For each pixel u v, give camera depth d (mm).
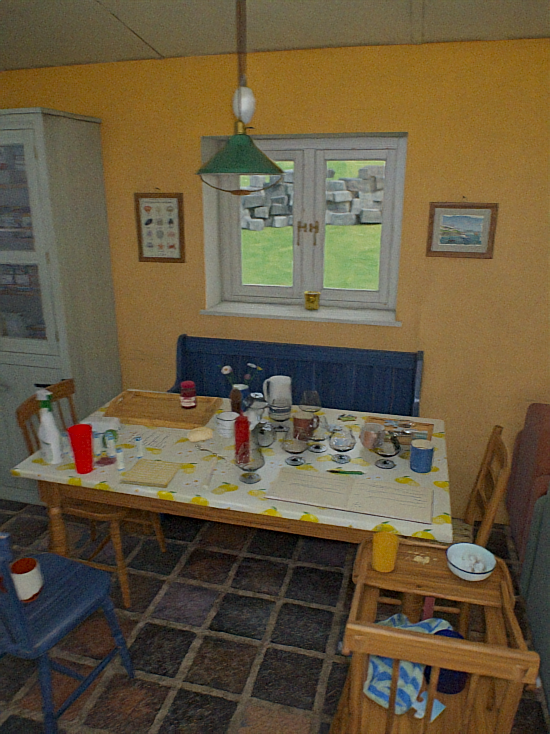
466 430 2809
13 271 2667
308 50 2461
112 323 3098
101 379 3034
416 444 1952
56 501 2008
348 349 2799
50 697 1610
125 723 1814
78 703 1884
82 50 2558
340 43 2381
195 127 2695
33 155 2441
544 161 2355
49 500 2006
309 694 1927
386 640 1050
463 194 2479
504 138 2368
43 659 1589
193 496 1770
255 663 2059
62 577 1850
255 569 2572
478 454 2831
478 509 2923
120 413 2393
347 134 2610
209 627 2228
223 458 2008
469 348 2681
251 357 2967
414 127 2447
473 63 2312
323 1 2014
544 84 2268
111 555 2665
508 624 1227
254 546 2739
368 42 2357
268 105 2577
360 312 2906
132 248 2978
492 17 2067
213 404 2381
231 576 2529
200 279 2931
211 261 2985
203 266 2905
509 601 1304
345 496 1757
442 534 1580
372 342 2796
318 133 2567
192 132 2706
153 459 2009
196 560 2634
